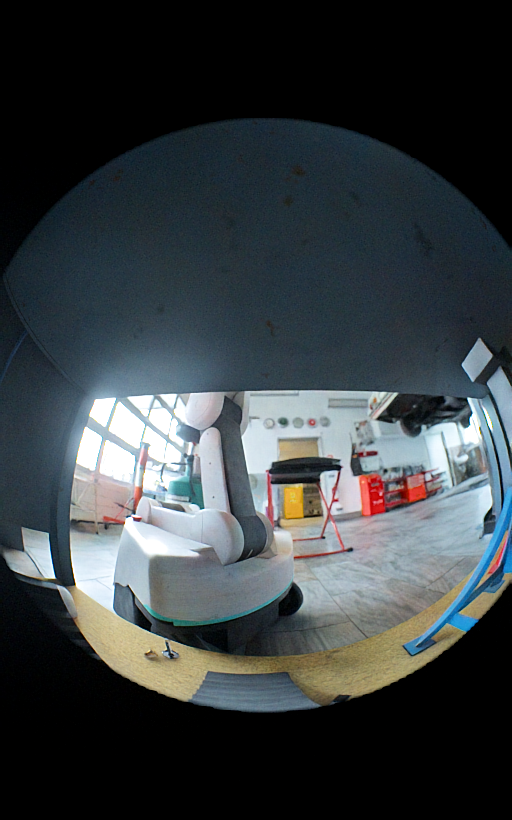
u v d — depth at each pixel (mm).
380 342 198
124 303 139
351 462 4297
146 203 52
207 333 195
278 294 154
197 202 67
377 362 231
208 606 190
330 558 1100
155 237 87
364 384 278
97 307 131
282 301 162
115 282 113
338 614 351
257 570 314
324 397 5324
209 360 235
